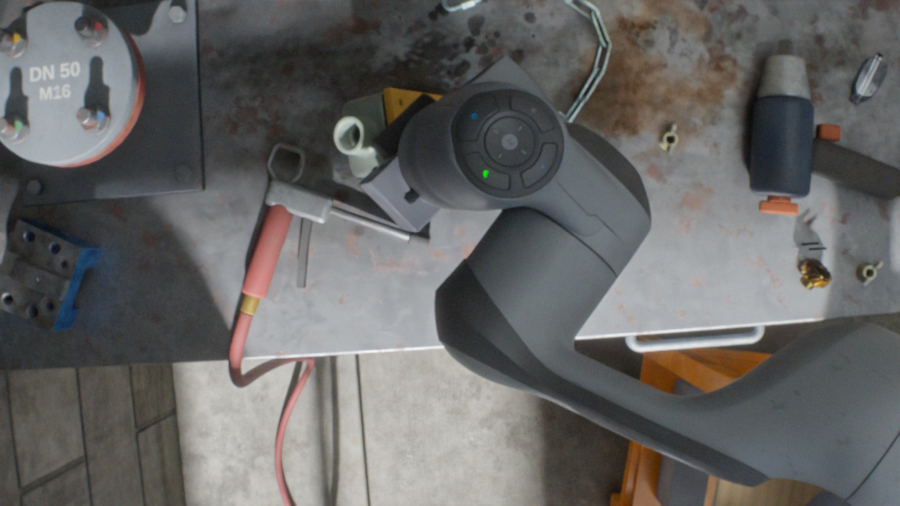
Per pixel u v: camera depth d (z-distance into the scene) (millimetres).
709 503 1152
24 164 939
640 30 937
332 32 943
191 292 949
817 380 502
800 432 502
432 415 1851
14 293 901
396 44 942
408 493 1854
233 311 949
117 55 808
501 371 583
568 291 581
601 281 594
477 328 574
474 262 600
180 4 934
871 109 933
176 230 949
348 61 943
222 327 949
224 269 948
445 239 943
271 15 944
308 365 1719
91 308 952
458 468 1851
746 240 938
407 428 1852
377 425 1853
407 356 1850
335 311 947
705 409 531
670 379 1692
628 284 941
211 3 945
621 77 938
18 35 793
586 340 1843
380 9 941
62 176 939
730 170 937
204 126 947
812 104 934
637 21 937
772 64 890
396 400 1852
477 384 1848
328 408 1854
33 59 810
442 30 940
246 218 947
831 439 493
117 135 830
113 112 809
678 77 937
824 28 933
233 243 948
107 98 809
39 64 810
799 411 503
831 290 937
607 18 937
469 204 573
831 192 935
